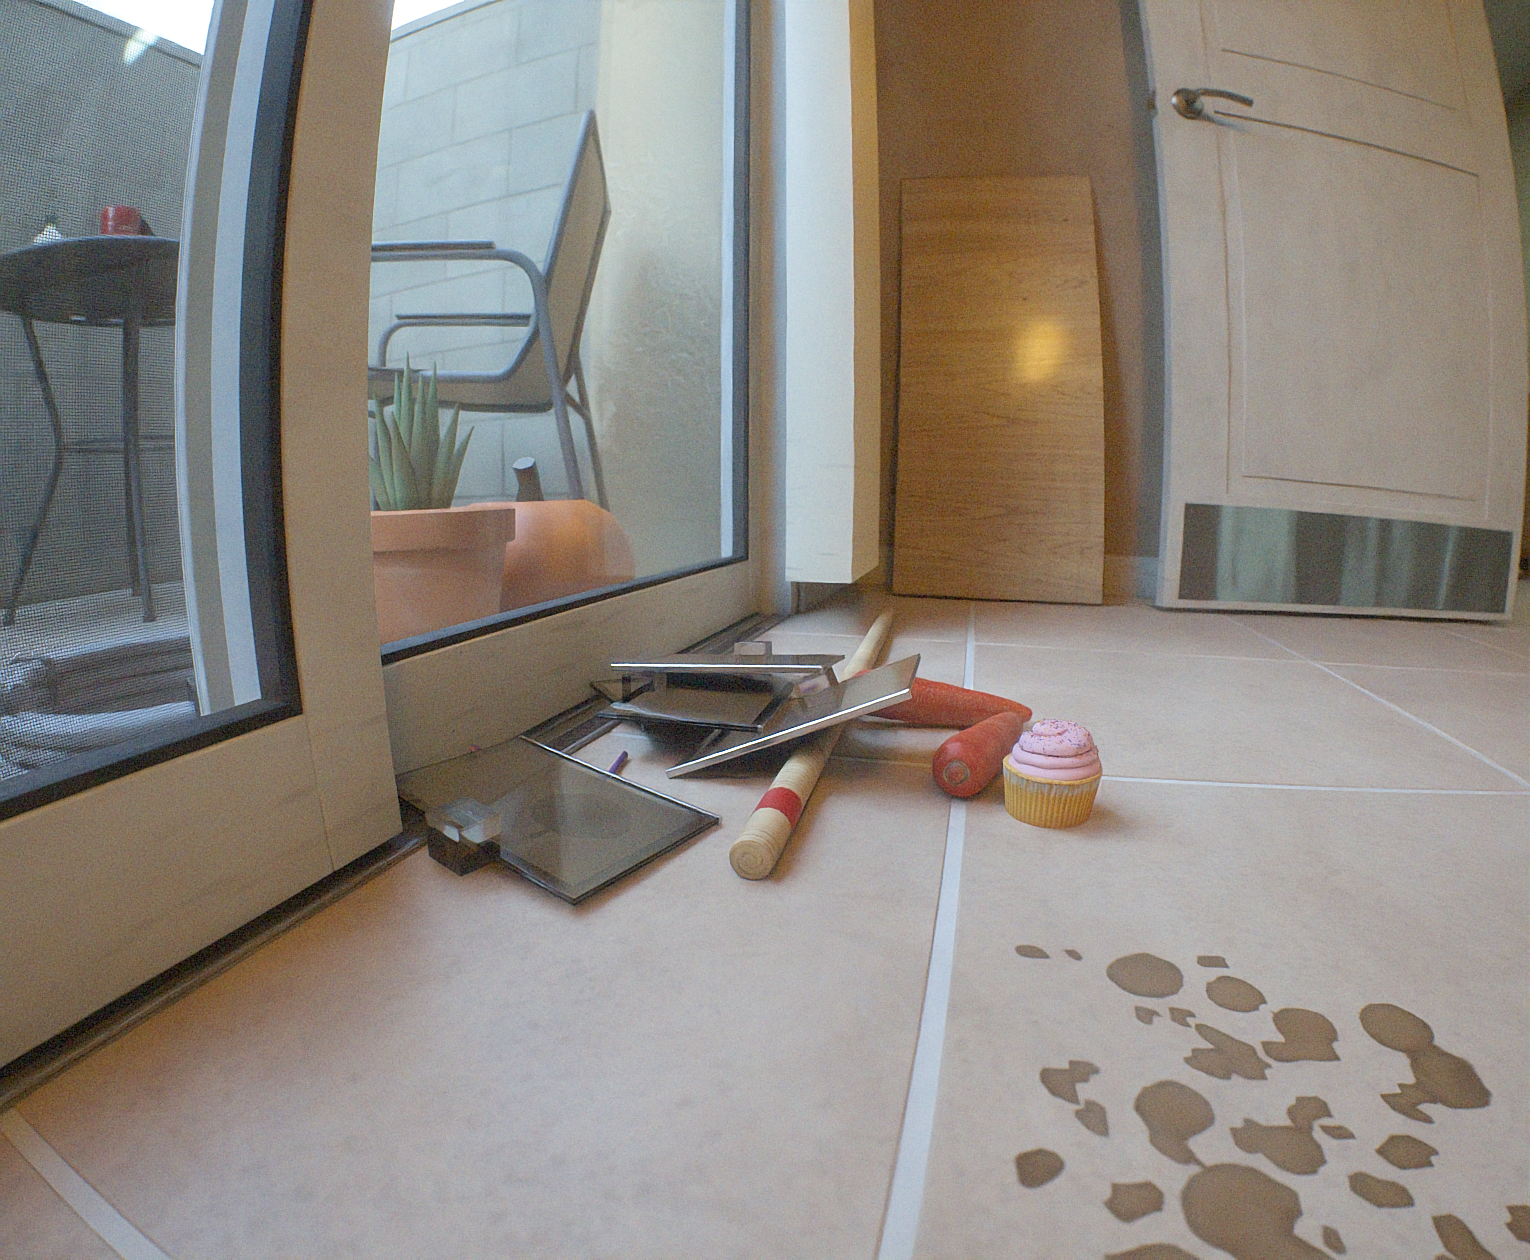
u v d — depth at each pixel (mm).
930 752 550
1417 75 950
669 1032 249
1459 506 1118
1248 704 655
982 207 1355
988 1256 152
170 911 239
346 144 293
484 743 515
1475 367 1057
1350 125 1001
